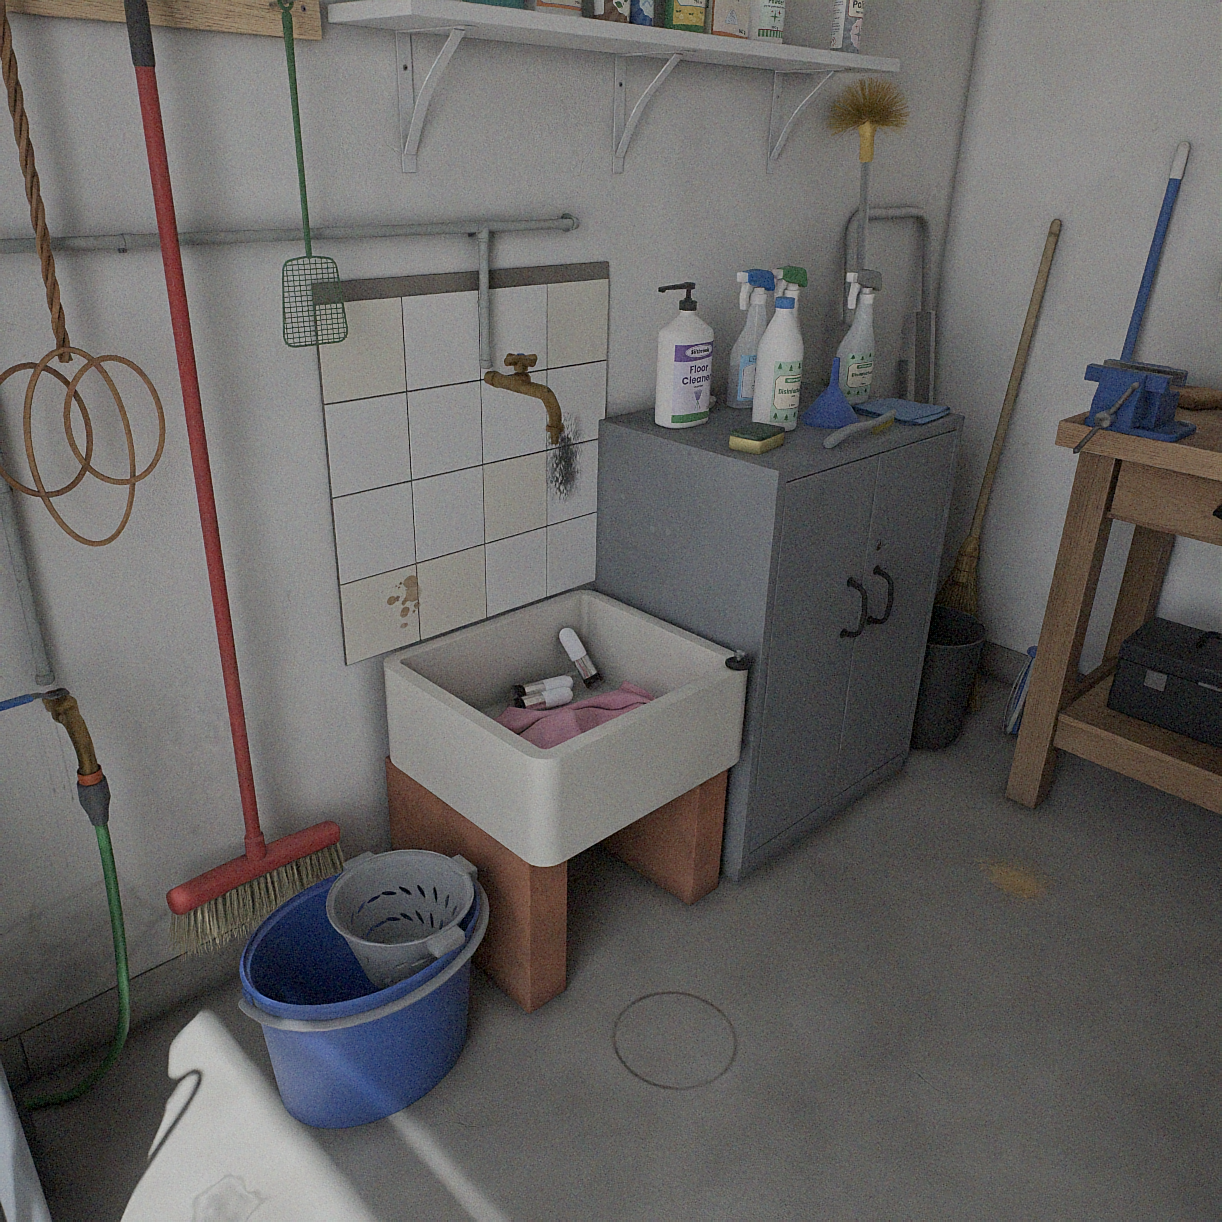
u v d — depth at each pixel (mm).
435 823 1816
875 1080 1656
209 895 1608
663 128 1901
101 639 1469
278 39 1382
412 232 1577
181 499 1486
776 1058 1691
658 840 2034
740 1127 1570
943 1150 1544
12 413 1300
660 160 1920
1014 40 2446
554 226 1761
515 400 1849
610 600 2064
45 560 1383
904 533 2102
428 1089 1607
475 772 1659
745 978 1851
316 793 1823
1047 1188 1492
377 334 1614
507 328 1786
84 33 1226
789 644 1925
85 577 1426
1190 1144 1565
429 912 1693
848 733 2208
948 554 2939
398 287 1617
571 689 2079
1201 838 2270
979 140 2567
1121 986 1859
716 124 1991
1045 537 2720
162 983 1718
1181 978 1881
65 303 1303
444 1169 1493
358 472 1669
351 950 1721
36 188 1186
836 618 2017
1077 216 2451
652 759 1706
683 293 2074
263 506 1579
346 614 1739
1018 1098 1633
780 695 1960
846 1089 1639
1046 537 2718
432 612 1868
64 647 1436
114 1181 1461
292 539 1632
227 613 1493
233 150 1386
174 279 1301
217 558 1456
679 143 1940
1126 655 2218
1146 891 2101
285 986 1623
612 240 1900
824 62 1853
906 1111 1605
